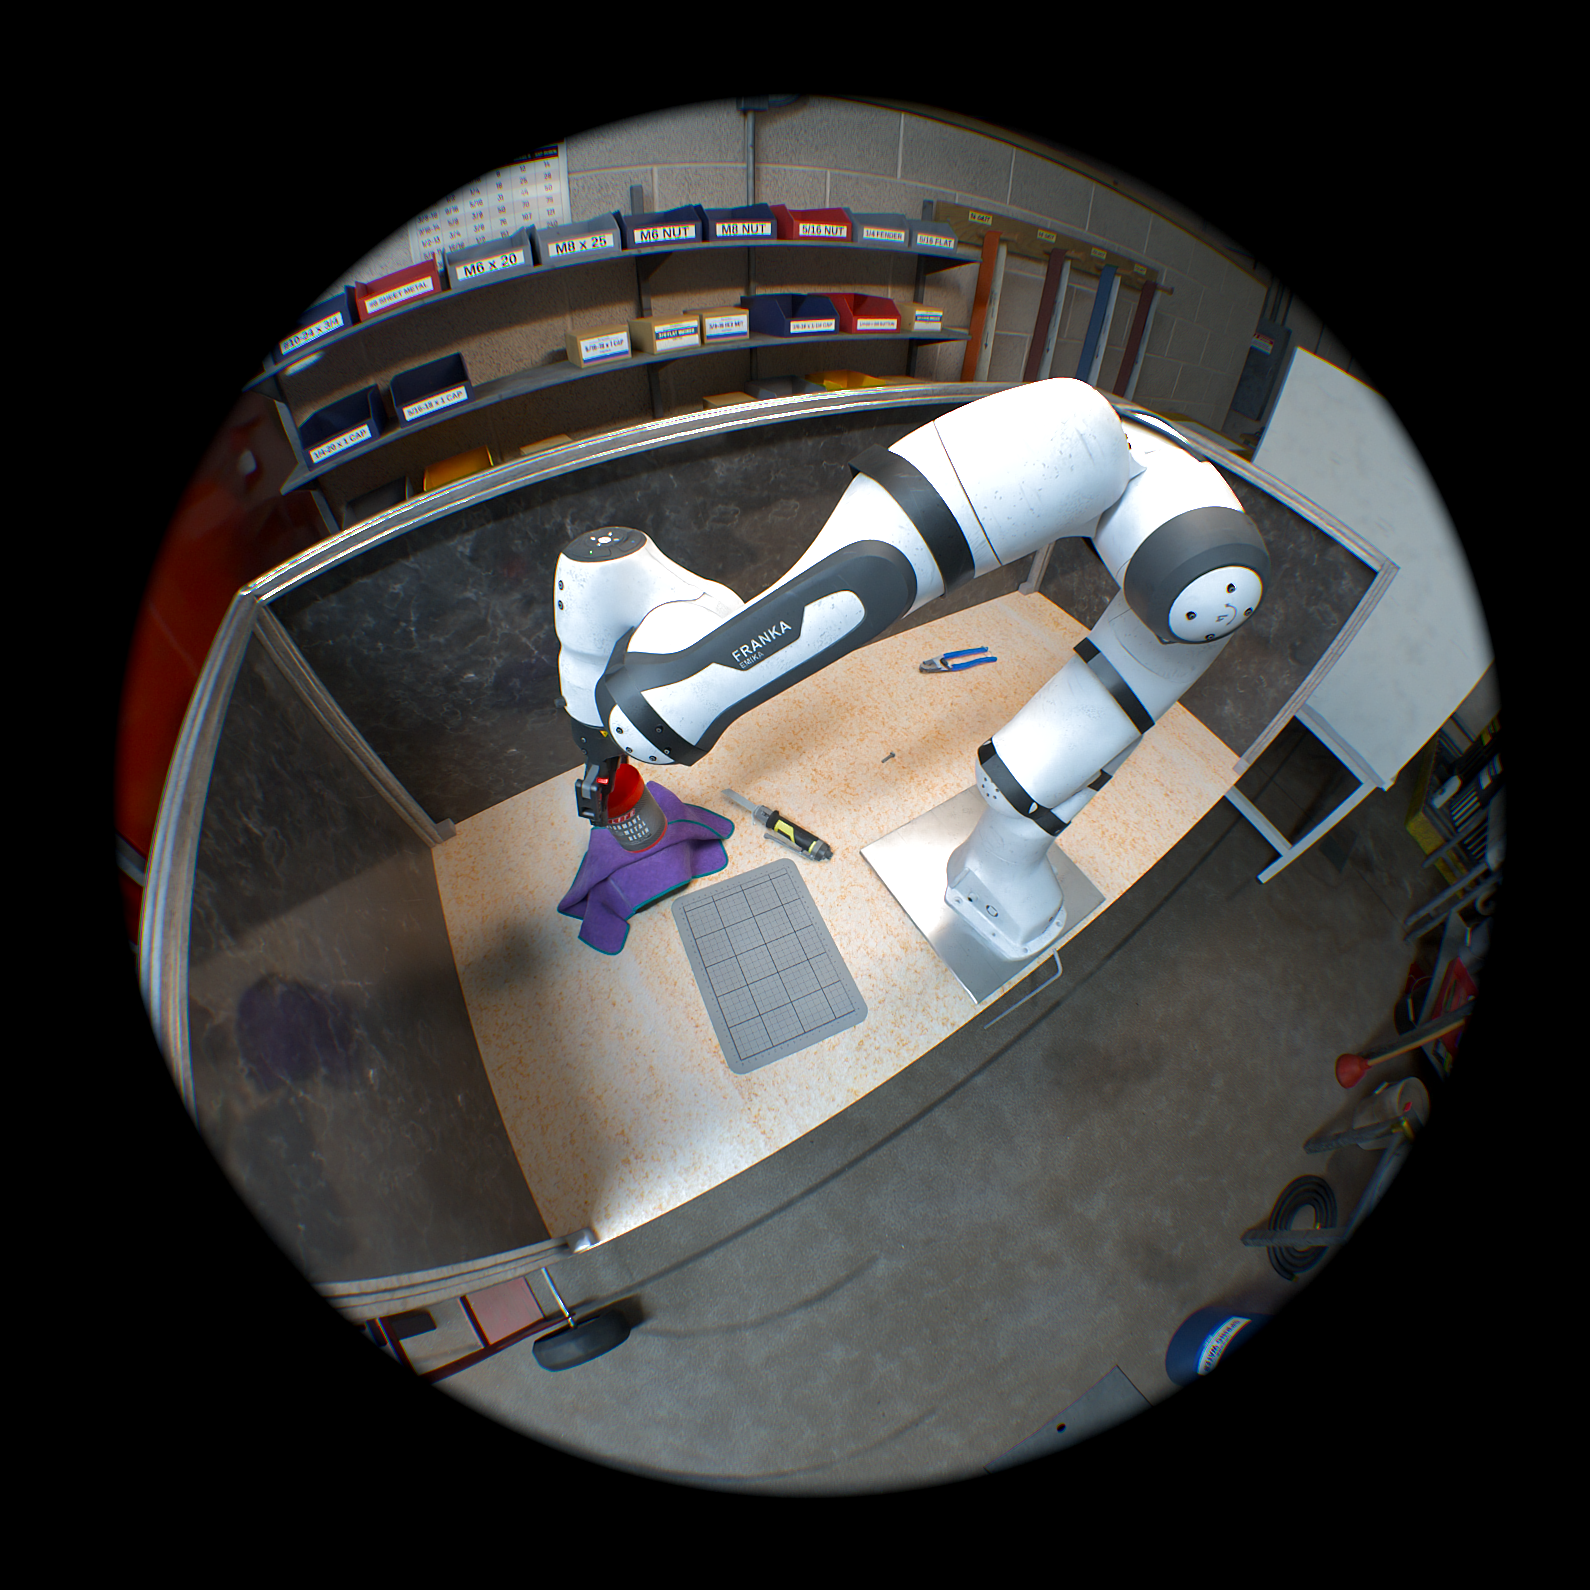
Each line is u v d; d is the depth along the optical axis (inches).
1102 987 60.30
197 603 21.57
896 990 30.76
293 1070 11.93
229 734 14.89
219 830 12.81
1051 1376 34.21
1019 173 33.86
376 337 23.66
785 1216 46.00
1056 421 10.11
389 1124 15.56
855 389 29.12
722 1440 30.84
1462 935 47.92
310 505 46.58
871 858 35.50
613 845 32.64
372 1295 8.34
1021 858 28.60
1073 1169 47.98
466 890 33.55
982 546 12.29
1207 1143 47.93
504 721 33.35
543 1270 37.09
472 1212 17.09
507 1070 26.93
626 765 25.96
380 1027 18.68
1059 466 10.50
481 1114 23.30
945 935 32.37
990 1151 49.73
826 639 13.11
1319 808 77.32
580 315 31.41
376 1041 17.83
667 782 39.36
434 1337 33.18
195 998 8.89
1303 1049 53.12
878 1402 33.99
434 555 23.37
